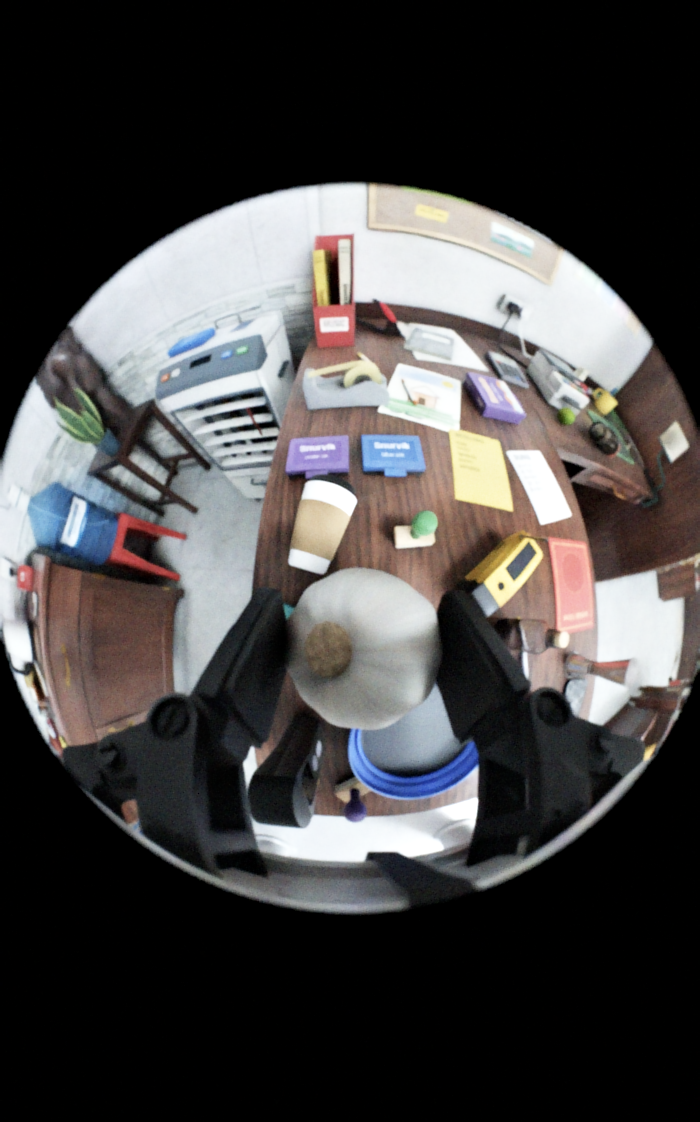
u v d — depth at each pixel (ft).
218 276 0.772
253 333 1.097
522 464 0.986
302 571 0.830
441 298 1.232
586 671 0.562
